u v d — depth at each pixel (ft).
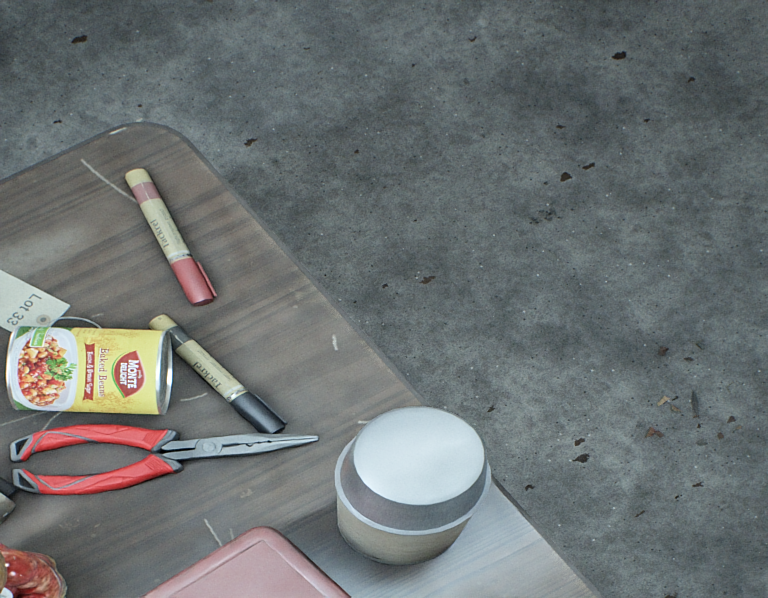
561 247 6.602
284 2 6.786
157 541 3.939
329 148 6.674
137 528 3.944
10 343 3.774
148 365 3.760
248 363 4.017
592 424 6.473
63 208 4.087
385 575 3.925
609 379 6.505
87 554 3.933
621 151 6.675
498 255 6.595
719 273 6.584
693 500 6.420
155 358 3.763
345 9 6.782
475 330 6.540
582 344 6.530
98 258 4.064
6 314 4.032
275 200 6.634
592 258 6.594
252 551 3.709
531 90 6.720
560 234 6.611
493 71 6.735
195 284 3.990
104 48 6.749
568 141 6.682
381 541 3.454
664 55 6.749
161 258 4.064
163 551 3.934
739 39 6.762
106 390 3.781
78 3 6.784
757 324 6.547
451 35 6.762
